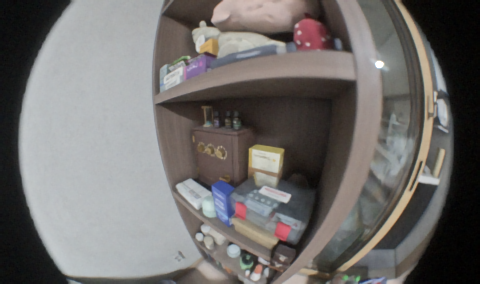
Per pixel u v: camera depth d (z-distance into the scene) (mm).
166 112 410
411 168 123
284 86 180
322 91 181
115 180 301
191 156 536
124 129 321
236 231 301
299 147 389
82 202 169
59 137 103
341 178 109
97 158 242
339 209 107
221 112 561
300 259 158
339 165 133
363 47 52
